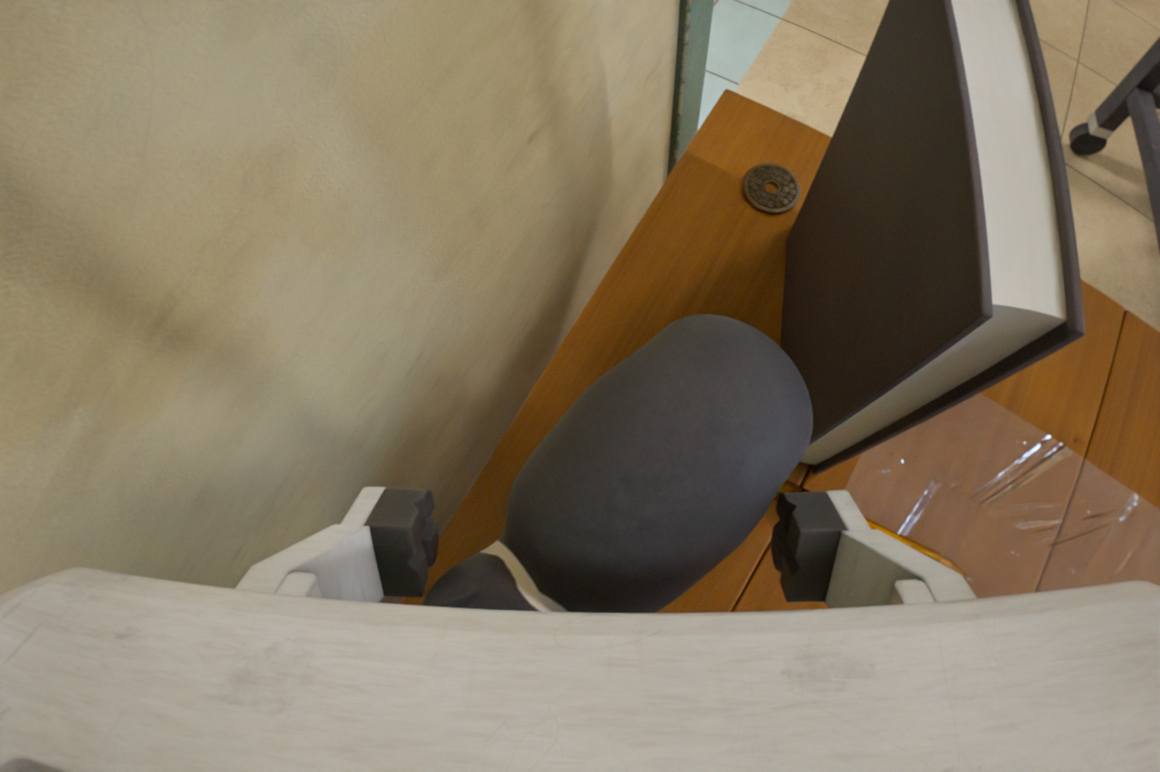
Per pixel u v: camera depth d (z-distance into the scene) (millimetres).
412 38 203
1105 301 335
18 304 124
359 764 62
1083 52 1003
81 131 118
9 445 137
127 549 199
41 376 139
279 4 148
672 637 80
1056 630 73
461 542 339
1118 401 319
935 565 101
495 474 347
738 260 365
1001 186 129
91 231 134
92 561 184
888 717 65
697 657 76
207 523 237
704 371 112
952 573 98
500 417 531
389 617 85
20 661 70
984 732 61
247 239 187
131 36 117
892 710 66
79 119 116
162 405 186
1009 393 329
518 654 78
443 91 236
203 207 164
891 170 184
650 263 370
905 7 171
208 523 238
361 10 175
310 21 161
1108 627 72
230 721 66
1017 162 131
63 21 100
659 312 361
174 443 200
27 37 95
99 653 74
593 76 347
